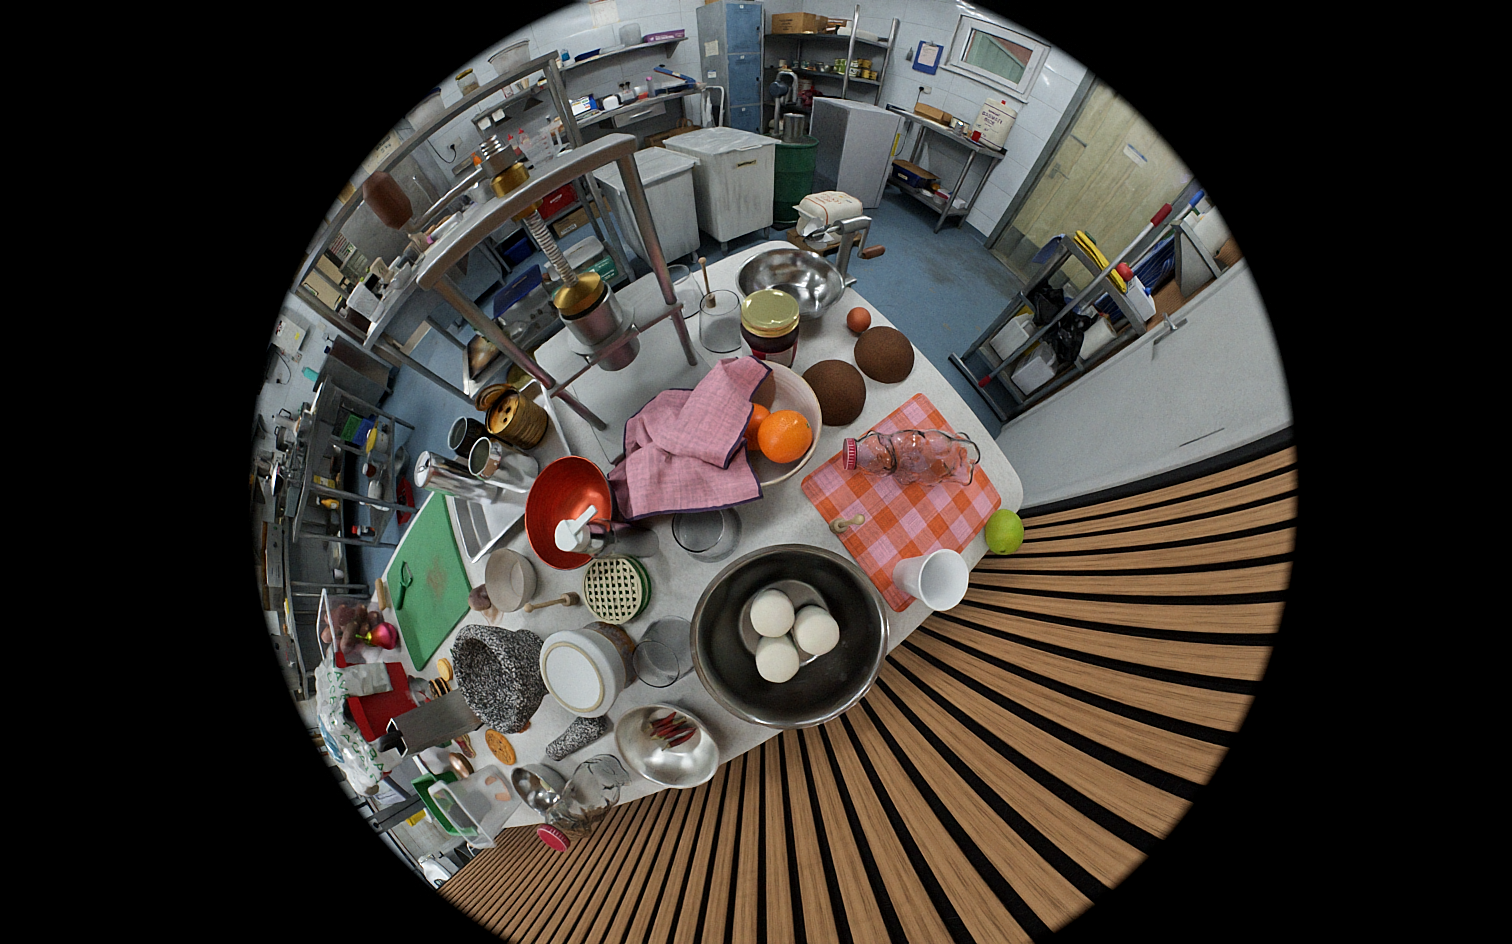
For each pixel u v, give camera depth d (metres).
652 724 0.324
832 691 0.308
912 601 0.376
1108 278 0.427
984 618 0.361
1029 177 0.856
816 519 0.402
